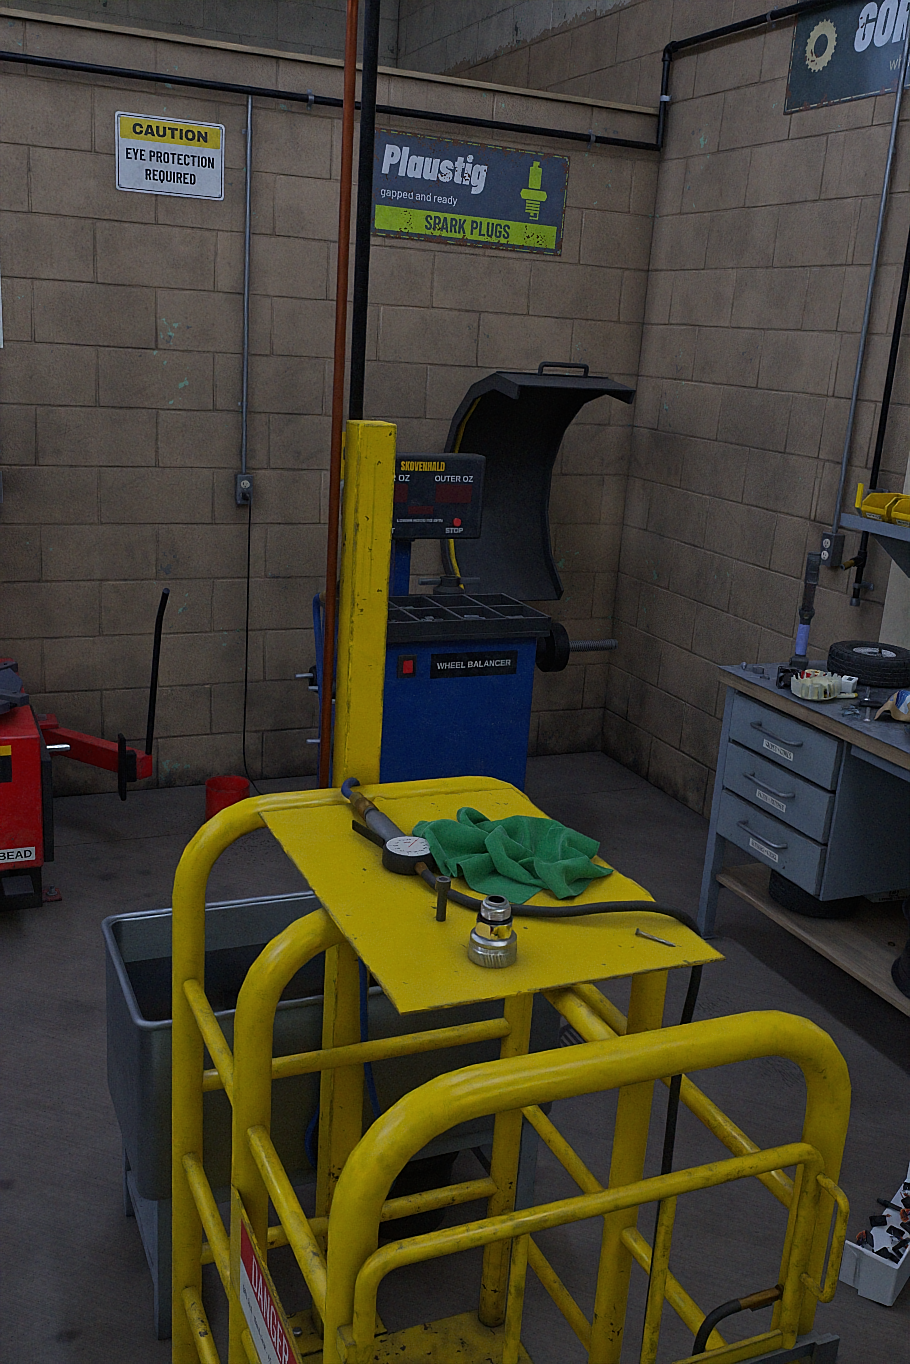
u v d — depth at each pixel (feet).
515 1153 7.190
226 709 15.705
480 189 15.135
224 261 14.191
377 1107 6.913
